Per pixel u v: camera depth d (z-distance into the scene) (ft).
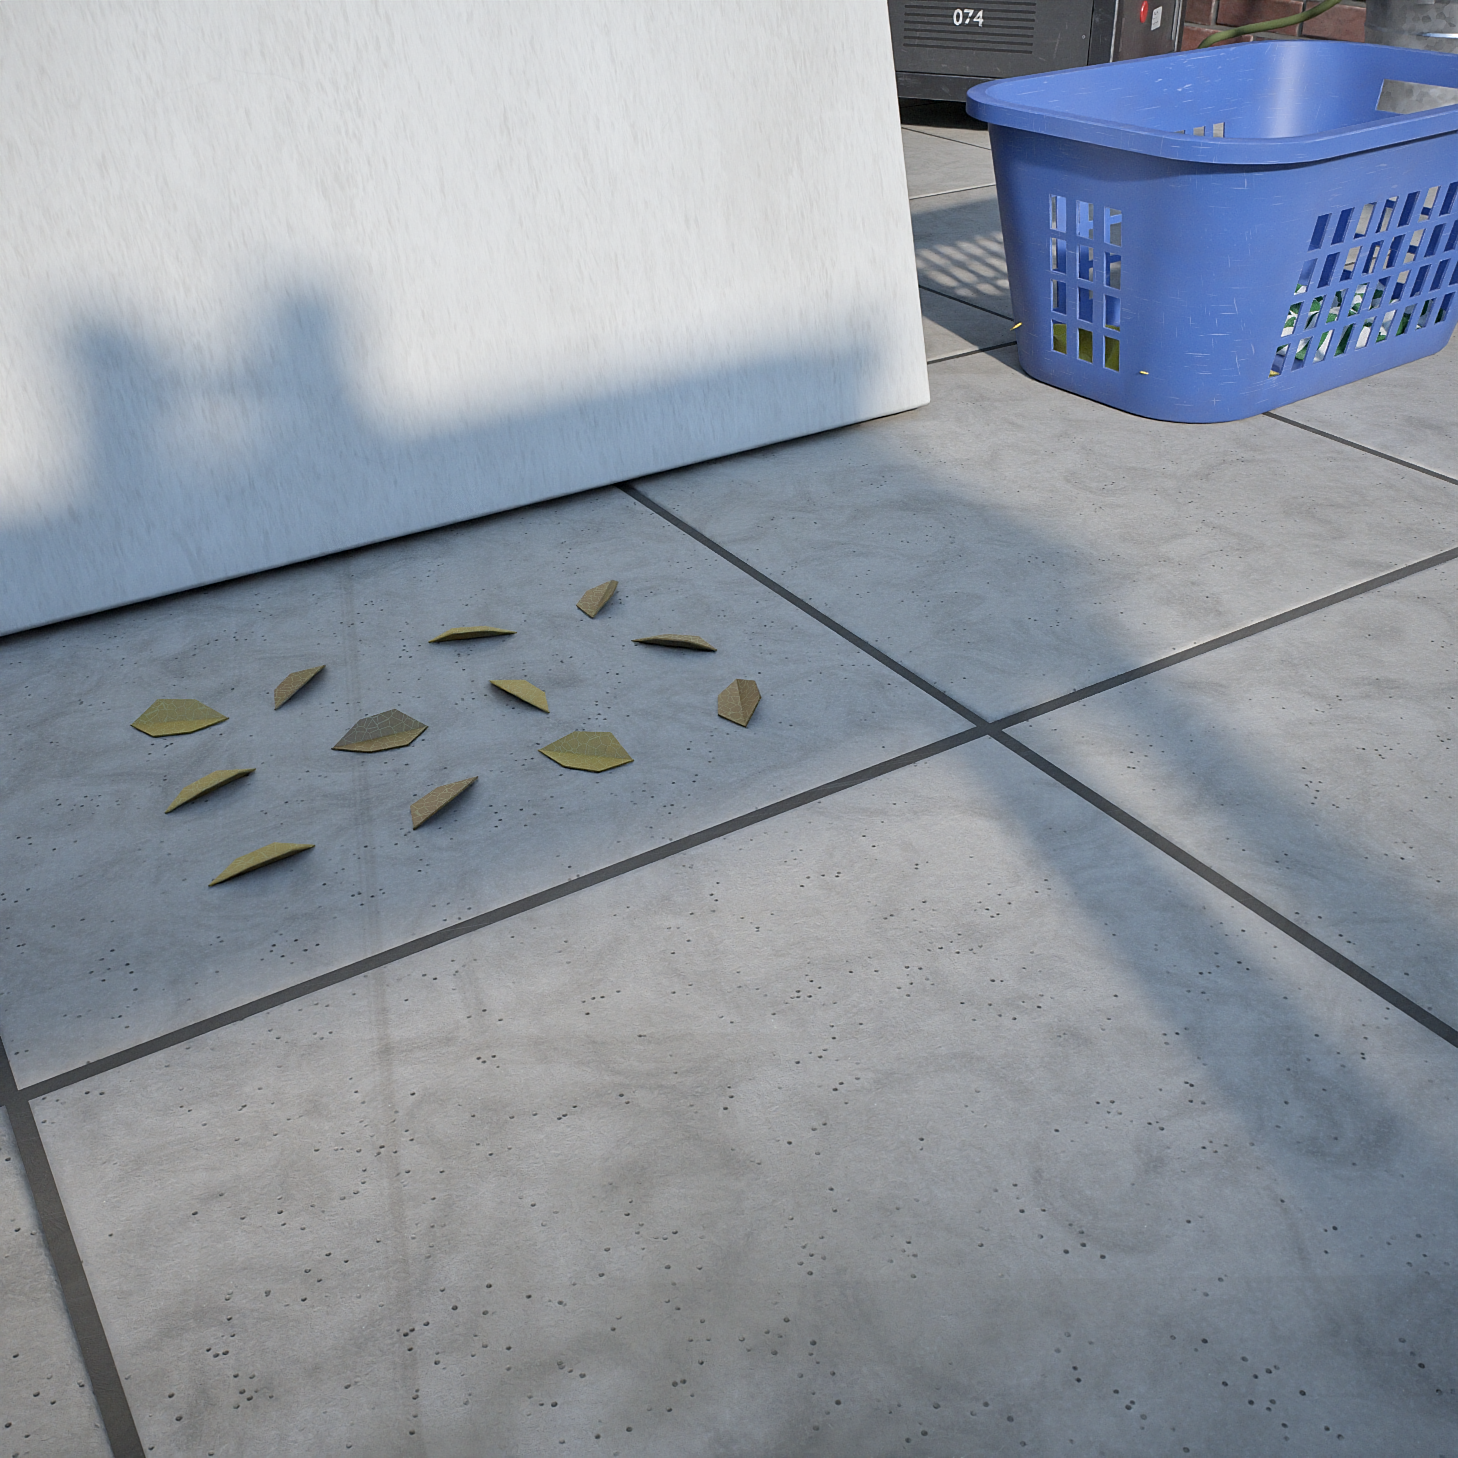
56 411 3.607
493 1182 2.258
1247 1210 2.192
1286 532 4.148
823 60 4.457
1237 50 5.651
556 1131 2.342
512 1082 2.432
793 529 4.204
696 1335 2.029
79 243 3.561
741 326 4.495
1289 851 2.921
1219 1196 2.214
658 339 4.366
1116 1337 2.016
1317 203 4.447
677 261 4.348
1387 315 5.477
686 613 3.795
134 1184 2.266
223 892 2.857
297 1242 2.170
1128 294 4.697
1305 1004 2.558
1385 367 5.207
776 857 2.932
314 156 3.788
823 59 4.456
